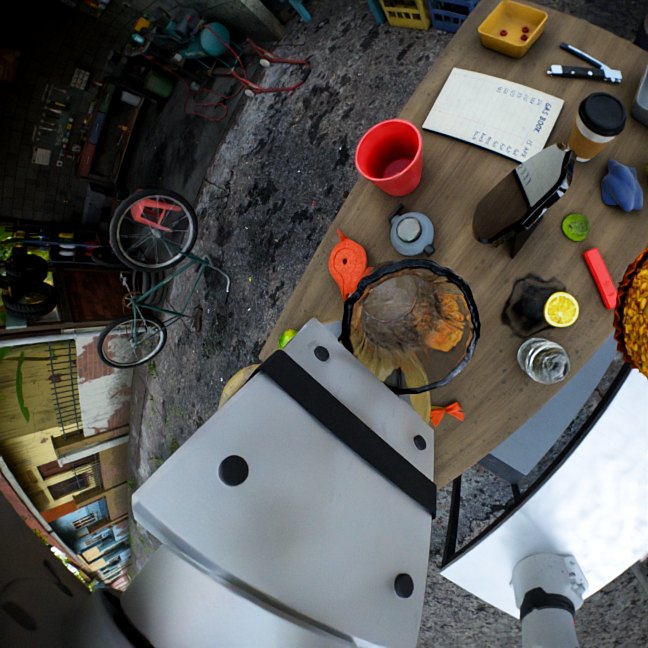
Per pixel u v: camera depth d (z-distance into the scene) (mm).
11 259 1723
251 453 50
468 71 298
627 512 292
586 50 183
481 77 290
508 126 292
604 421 330
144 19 1401
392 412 91
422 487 73
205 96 2084
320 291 525
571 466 366
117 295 2848
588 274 277
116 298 2800
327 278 512
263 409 59
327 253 505
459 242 374
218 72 1846
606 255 258
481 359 379
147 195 1296
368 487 62
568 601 268
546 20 184
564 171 163
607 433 327
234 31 1538
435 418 427
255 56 1672
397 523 60
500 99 286
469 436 400
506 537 438
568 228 281
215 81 1983
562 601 270
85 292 2527
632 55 137
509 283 343
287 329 586
